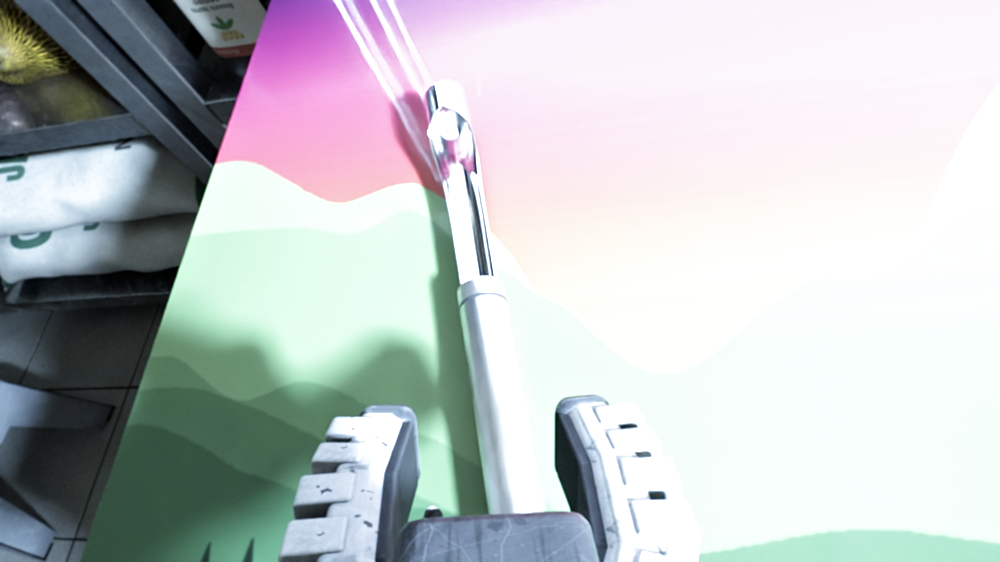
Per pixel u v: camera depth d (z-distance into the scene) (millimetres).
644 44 328
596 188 294
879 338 233
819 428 224
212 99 841
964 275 236
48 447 1405
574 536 77
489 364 245
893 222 252
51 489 1352
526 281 281
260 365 295
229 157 367
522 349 266
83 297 1373
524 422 237
